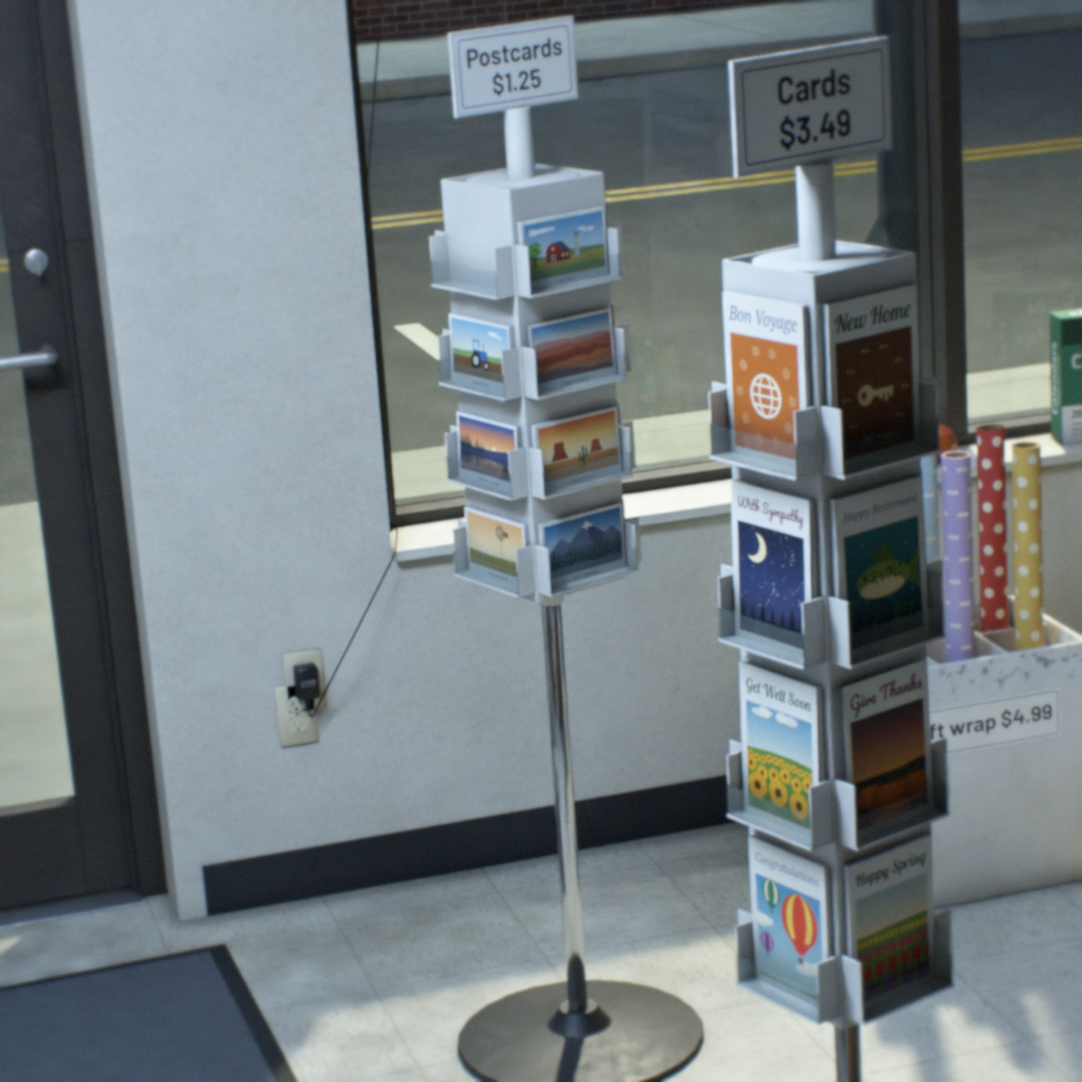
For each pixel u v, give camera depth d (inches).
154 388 183.75
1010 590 206.63
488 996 178.99
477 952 185.66
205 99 179.79
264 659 190.91
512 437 156.50
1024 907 186.77
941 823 185.75
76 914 196.14
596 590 196.83
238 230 182.65
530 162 155.85
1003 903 187.62
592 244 155.89
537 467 156.05
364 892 196.79
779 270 111.81
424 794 197.03
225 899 194.50
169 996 181.49
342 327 186.41
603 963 182.66
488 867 199.68
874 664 116.55
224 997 180.78
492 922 190.25
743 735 120.00
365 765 195.14
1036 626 186.47
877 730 116.83
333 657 192.34
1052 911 185.84
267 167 182.12
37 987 184.23
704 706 201.70
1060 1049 166.59
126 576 192.03
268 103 181.05
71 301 186.39
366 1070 170.04
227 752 191.88
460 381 159.32
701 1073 166.70
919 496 115.66
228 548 188.09
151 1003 180.65
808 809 117.33
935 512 188.37
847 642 113.73
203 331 183.71
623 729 200.28
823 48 111.87
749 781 120.30
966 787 185.60
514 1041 170.55
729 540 198.84
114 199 179.75
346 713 193.70
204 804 192.38
